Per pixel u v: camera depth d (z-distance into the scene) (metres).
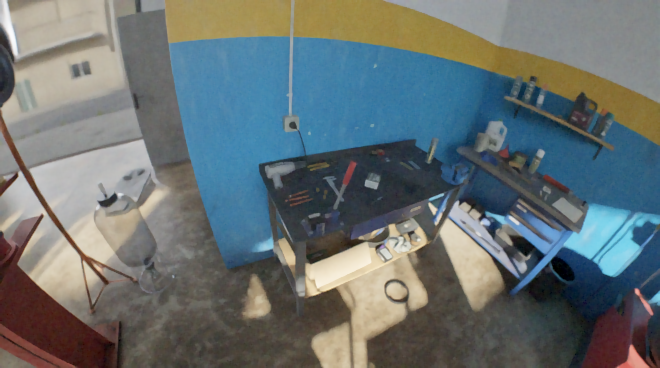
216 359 1.123
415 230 1.820
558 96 1.302
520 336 1.223
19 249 0.492
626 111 0.829
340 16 1.016
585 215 1.115
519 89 1.509
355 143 1.556
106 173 2.639
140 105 2.350
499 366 1.073
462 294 1.585
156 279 1.508
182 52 0.814
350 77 1.252
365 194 1.203
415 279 1.718
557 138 1.399
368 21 1.089
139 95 2.280
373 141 1.620
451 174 1.354
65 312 0.758
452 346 1.243
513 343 1.189
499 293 1.564
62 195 2.132
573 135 1.264
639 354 0.439
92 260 1.185
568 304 1.363
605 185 1.075
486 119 2.008
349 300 1.558
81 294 1.227
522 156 1.622
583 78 1.069
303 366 1.157
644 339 0.486
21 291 0.513
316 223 0.935
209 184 1.236
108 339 1.024
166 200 2.297
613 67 0.828
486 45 1.571
